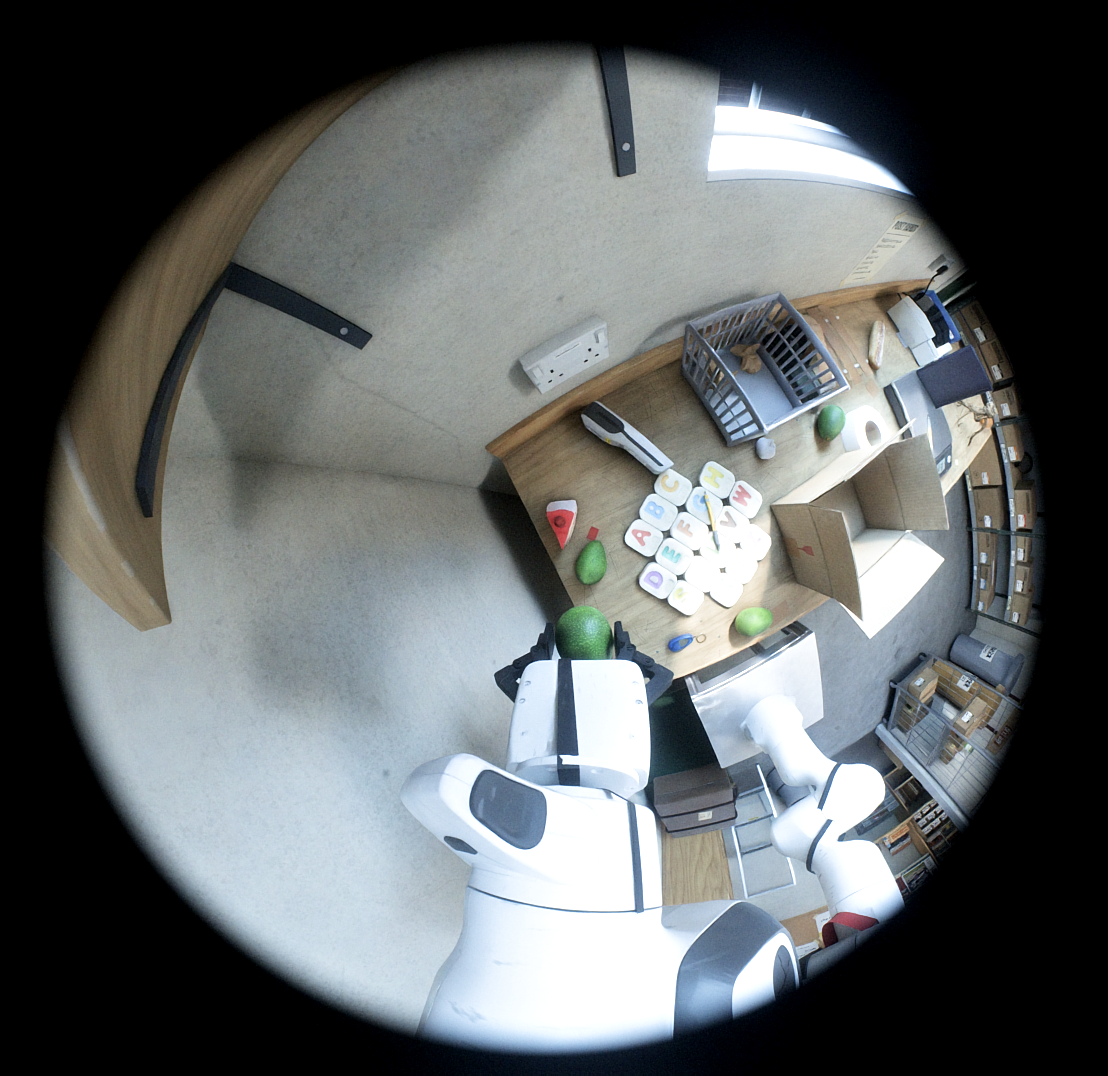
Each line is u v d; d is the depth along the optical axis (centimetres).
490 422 44.3
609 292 22.3
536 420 48.5
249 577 14.7
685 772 67.9
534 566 88.6
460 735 30.2
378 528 35.3
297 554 21.2
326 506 27.2
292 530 21.3
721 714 47.3
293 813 7.3
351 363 17.3
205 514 10.9
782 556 41.2
